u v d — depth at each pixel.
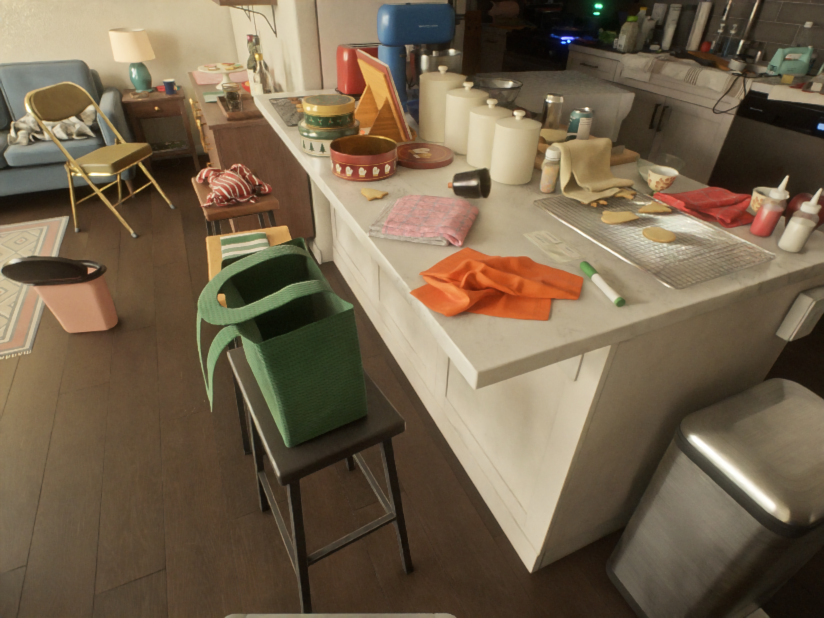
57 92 2.720
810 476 0.882
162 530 1.452
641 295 0.879
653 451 1.234
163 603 1.289
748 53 3.052
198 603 1.290
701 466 0.967
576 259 0.982
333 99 1.459
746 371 1.196
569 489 1.144
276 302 0.837
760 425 0.976
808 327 1.103
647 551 1.176
